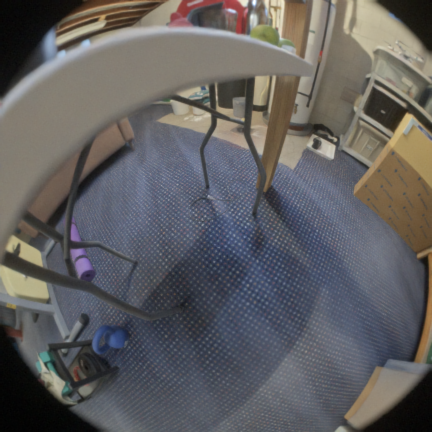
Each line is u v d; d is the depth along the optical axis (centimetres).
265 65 10.4
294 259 68.2
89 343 31.4
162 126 147.8
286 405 24.6
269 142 62.8
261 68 10.3
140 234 74.7
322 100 126.3
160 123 153.8
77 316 42.0
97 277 58.3
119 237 73.0
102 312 48.0
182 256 69.1
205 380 35.9
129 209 83.9
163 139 129.2
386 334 34.7
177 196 89.2
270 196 89.4
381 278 56.2
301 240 73.7
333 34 51.7
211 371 38.9
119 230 75.5
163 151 117.0
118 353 37.1
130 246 70.5
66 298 45.8
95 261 63.3
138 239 73.0
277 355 42.9
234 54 7.0
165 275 63.5
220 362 41.8
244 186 93.5
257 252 70.7
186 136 129.7
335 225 78.2
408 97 35.3
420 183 41.0
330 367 34.1
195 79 6.6
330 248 70.4
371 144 96.9
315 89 94.6
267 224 79.1
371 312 46.3
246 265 67.2
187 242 73.2
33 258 37.5
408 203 54.8
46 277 9.3
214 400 29.0
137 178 99.3
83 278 50.4
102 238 71.8
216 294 59.8
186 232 76.2
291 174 100.8
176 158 110.3
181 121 152.8
